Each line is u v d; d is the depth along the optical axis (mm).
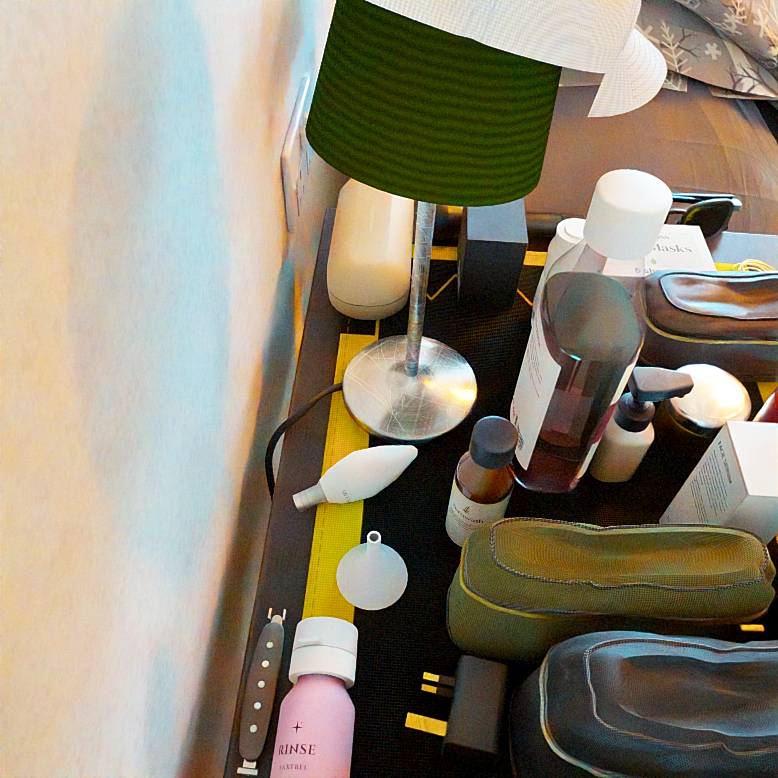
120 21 266
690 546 368
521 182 351
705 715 313
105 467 279
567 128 809
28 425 218
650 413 465
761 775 300
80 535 260
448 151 322
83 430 258
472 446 396
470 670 386
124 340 291
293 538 480
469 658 390
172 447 363
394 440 523
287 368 724
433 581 463
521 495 506
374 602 444
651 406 469
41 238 219
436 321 615
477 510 425
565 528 371
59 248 231
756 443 393
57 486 240
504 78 308
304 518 490
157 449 340
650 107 825
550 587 355
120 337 287
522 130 330
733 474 390
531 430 460
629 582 355
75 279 244
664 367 563
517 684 422
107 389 277
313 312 619
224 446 475
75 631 260
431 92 307
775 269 675
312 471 515
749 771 301
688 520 446
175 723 395
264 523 644
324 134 345
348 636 404
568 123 812
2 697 211
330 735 365
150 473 332
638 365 584
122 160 277
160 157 319
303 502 485
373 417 529
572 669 319
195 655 431
